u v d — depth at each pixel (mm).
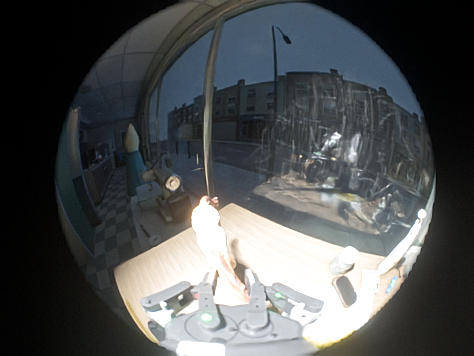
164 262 243
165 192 542
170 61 796
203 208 189
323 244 334
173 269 231
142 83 1361
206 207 192
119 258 587
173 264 248
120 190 2024
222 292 197
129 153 1018
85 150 1685
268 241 377
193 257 291
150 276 177
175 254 285
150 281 161
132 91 1456
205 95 573
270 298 67
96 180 1188
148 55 573
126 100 1750
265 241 377
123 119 3514
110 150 2966
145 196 602
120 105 1815
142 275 165
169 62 811
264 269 272
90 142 1924
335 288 151
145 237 429
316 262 268
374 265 146
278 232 418
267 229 435
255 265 286
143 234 442
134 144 1040
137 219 529
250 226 450
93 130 1891
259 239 387
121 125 3557
